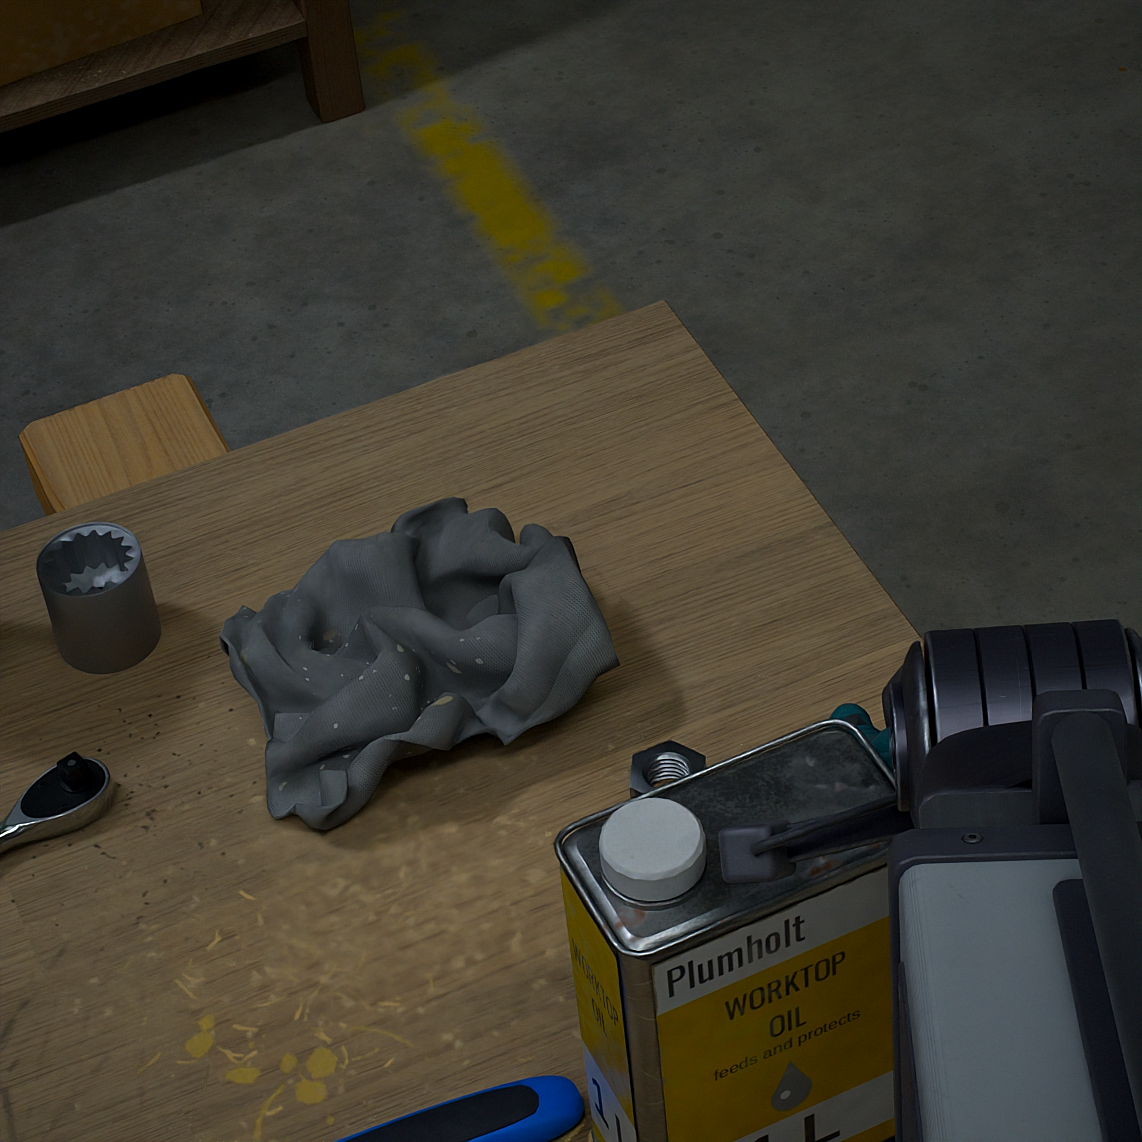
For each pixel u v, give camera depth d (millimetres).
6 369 2537
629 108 2735
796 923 962
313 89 2739
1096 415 2386
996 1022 637
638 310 1430
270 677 1236
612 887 954
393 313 2549
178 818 1220
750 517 1321
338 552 1274
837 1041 1018
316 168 2707
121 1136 1109
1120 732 710
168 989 1157
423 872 1189
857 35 2789
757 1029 991
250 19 2675
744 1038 991
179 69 2645
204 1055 1133
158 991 1157
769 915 953
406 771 1229
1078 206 2579
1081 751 690
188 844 1210
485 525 1281
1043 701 715
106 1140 1108
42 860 1210
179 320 2566
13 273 2632
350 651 1255
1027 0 2807
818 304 2513
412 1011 1140
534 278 2568
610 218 2620
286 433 1386
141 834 1216
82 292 2605
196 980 1158
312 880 1191
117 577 1256
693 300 2530
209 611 1305
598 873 962
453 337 2520
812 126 2693
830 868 957
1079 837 659
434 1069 1120
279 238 2637
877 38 2783
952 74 2733
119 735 1256
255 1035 1138
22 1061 1138
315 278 2592
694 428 1366
